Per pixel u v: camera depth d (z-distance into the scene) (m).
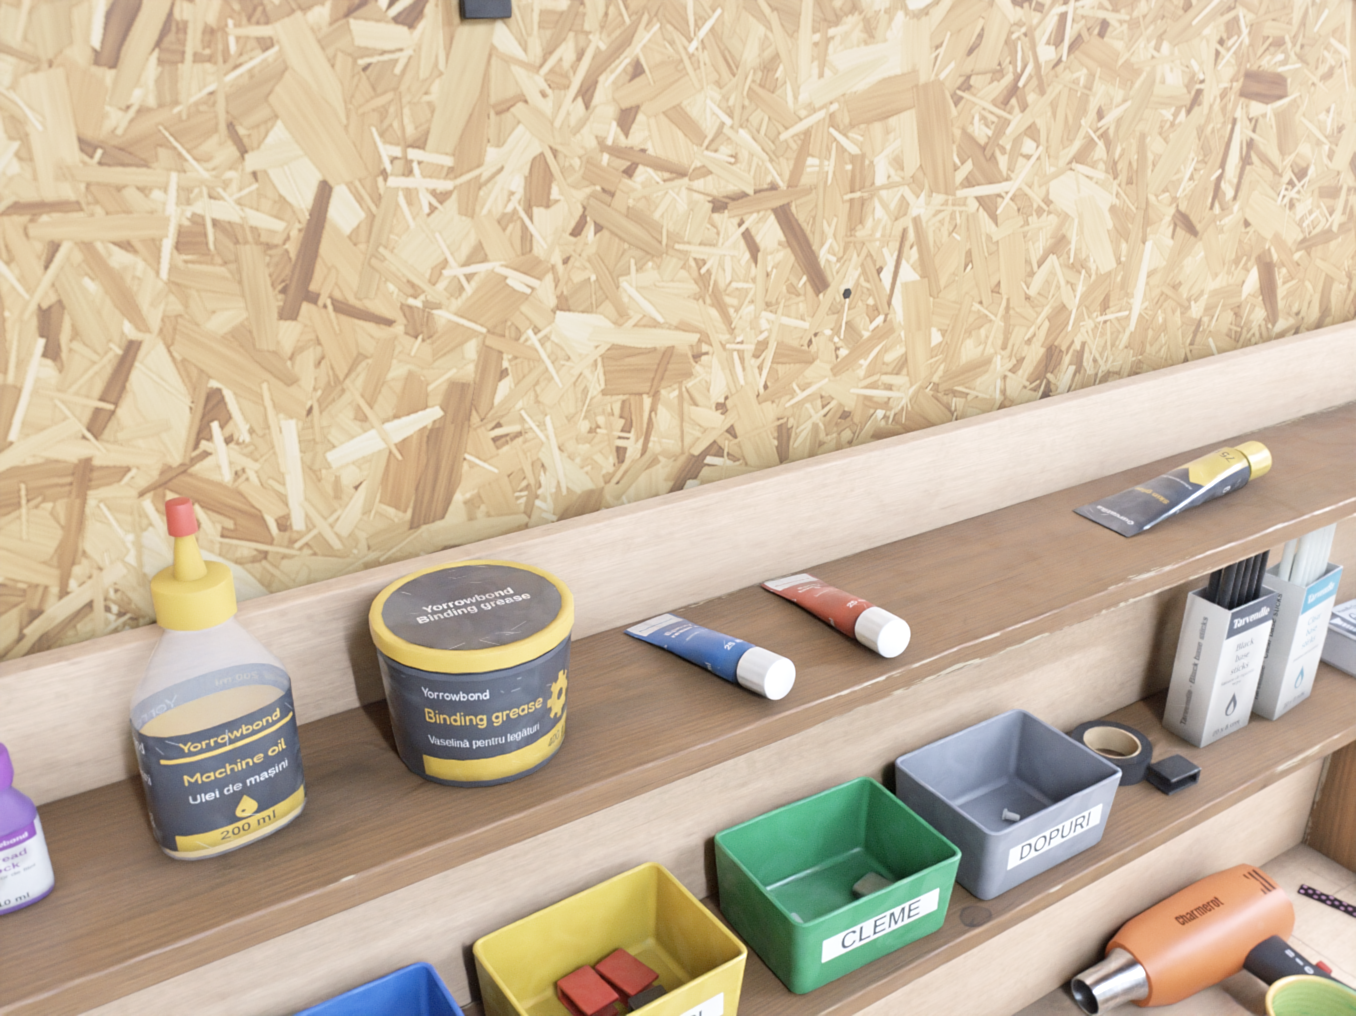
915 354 0.790
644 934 0.759
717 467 0.732
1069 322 0.862
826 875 0.818
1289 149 0.930
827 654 0.657
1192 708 0.955
